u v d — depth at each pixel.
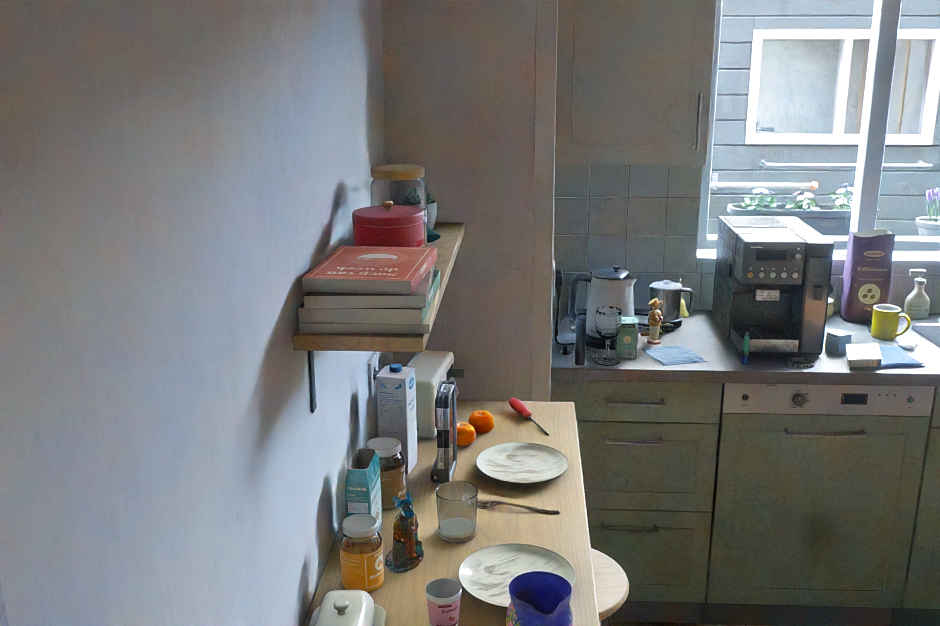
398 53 2.247
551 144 2.285
